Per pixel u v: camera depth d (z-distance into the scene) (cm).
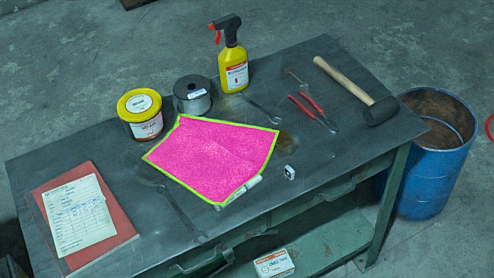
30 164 135.6
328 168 129.0
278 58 159.6
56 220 120.4
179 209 122.4
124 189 128.2
